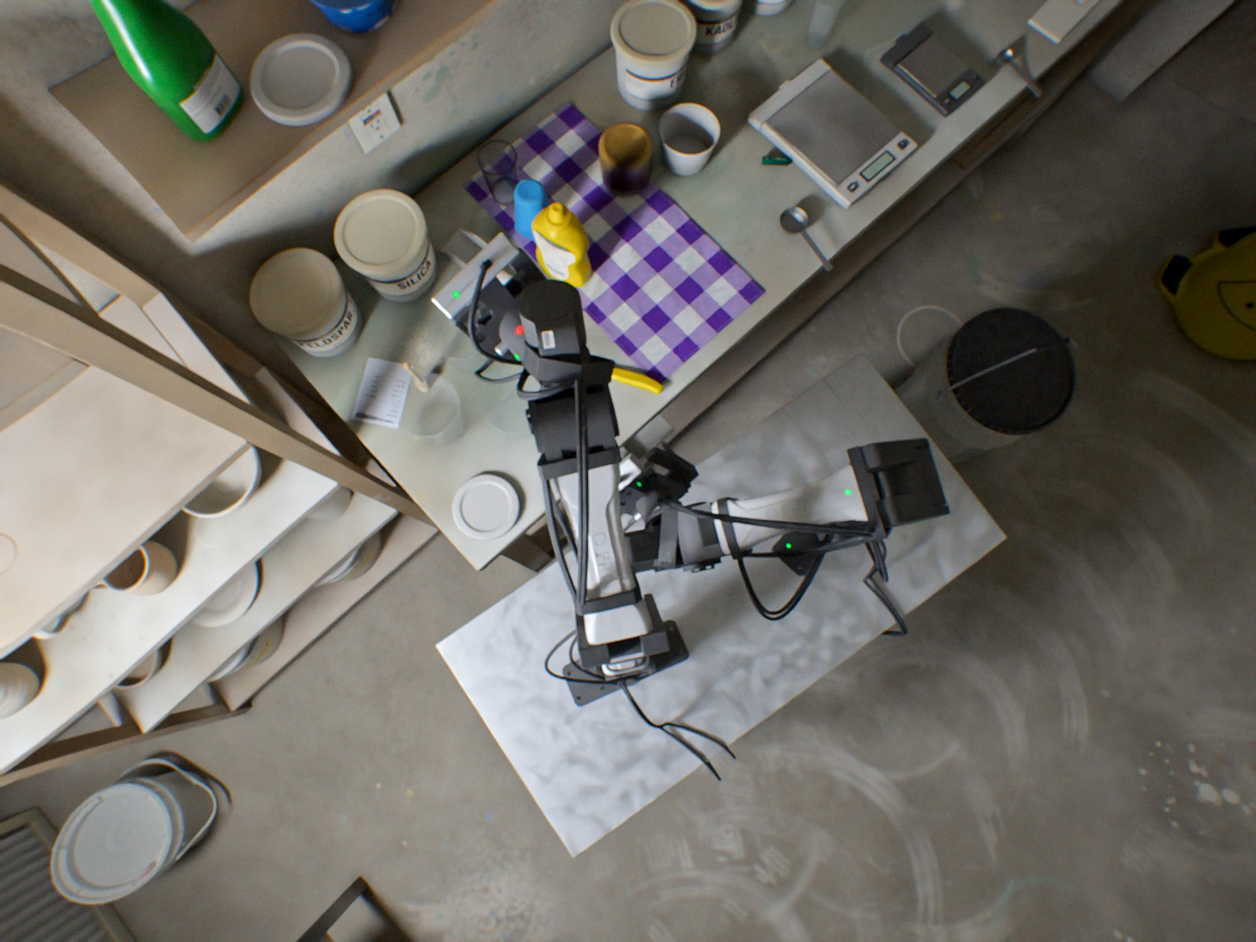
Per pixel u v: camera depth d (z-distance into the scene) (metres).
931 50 1.300
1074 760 1.958
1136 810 1.937
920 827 1.931
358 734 1.979
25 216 0.771
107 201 0.859
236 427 0.885
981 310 2.187
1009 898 1.898
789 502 0.804
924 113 1.301
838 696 1.993
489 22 1.075
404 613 2.035
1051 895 1.900
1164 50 2.177
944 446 1.956
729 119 1.298
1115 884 1.906
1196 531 2.068
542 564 1.976
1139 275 2.208
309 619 1.915
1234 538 2.064
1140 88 2.316
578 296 0.634
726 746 1.131
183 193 0.729
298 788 1.954
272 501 1.240
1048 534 2.068
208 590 1.214
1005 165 2.275
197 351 0.951
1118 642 2.013
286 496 1.241
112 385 0.944
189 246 1.002
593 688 1.137
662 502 0.967
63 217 0.824
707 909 1.898
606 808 1.116
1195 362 2.158
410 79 1.056
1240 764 1.960
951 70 1.293
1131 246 2.225
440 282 1.244
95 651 1.196
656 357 1.218
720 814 1.941
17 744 1.172
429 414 1.204
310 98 0.738
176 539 1.229
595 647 0.699
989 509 2.081
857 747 1.969
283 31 0.762
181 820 1.745
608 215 1.262
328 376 1.216
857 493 0.765
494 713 1.141
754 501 0.829
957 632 2.021
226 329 1.200
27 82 0.737
